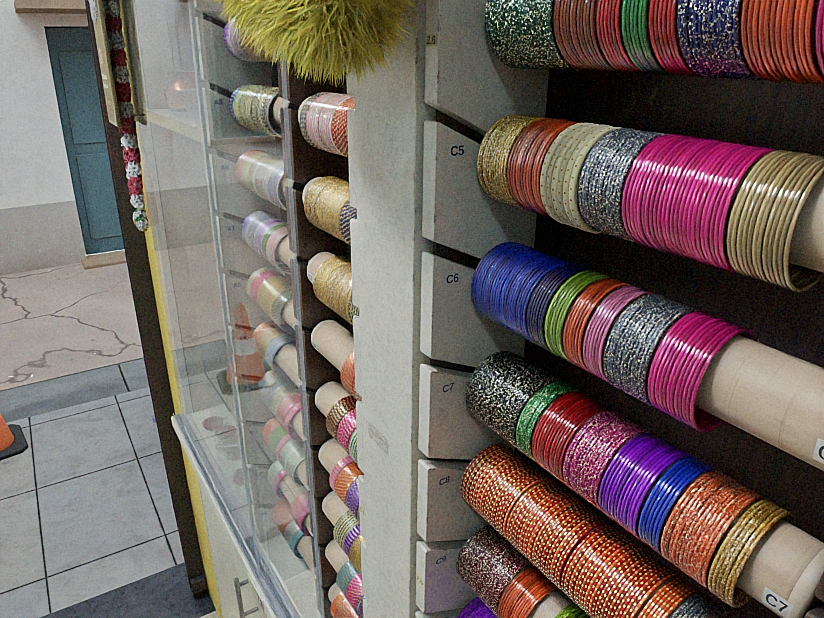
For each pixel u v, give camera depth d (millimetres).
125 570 2237
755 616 446
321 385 860
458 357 500
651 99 435
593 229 378
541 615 507
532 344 573
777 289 386
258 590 1098
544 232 530
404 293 488
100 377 3606
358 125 495
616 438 402
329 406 821
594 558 433
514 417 461
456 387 510
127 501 2595
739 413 309
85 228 5636
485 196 458
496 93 431
